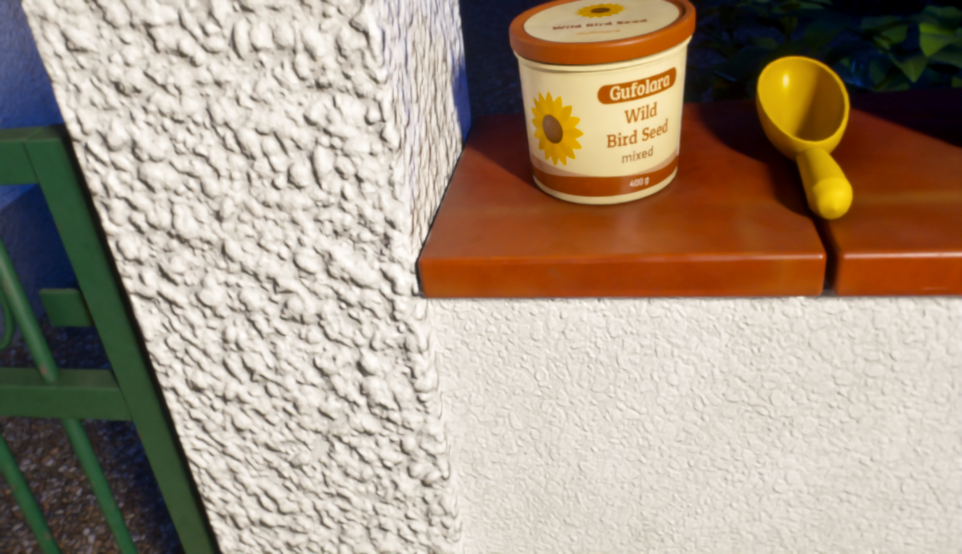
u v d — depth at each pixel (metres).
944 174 0.432
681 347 0.445
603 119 0.426
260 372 0.503
